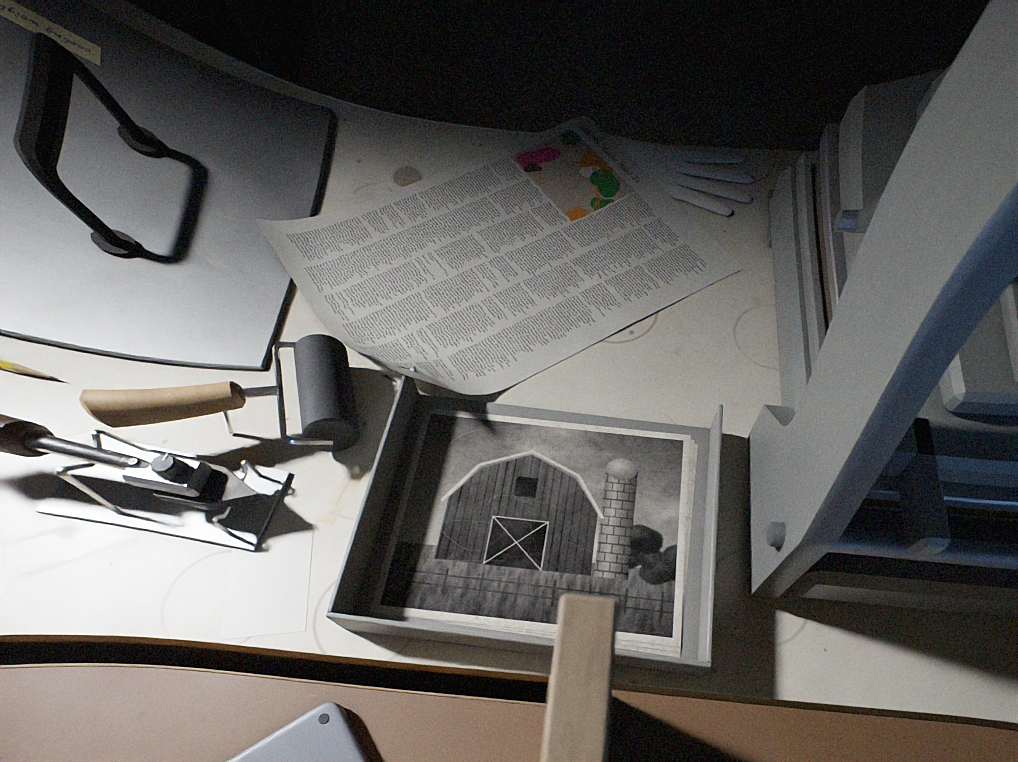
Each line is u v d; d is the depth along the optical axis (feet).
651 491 1.606
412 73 6.658
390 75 6.623
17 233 1.883
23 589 1.485
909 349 0.777
